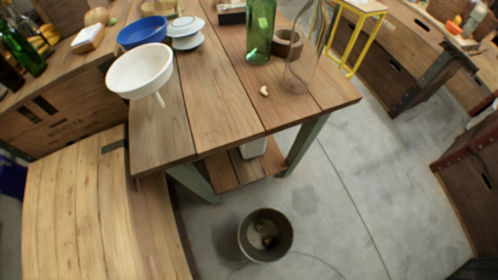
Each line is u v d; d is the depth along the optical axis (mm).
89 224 441
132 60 301
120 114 636
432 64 891
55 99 428
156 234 597
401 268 805
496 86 1089
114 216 467
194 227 959
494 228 612
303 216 1010
